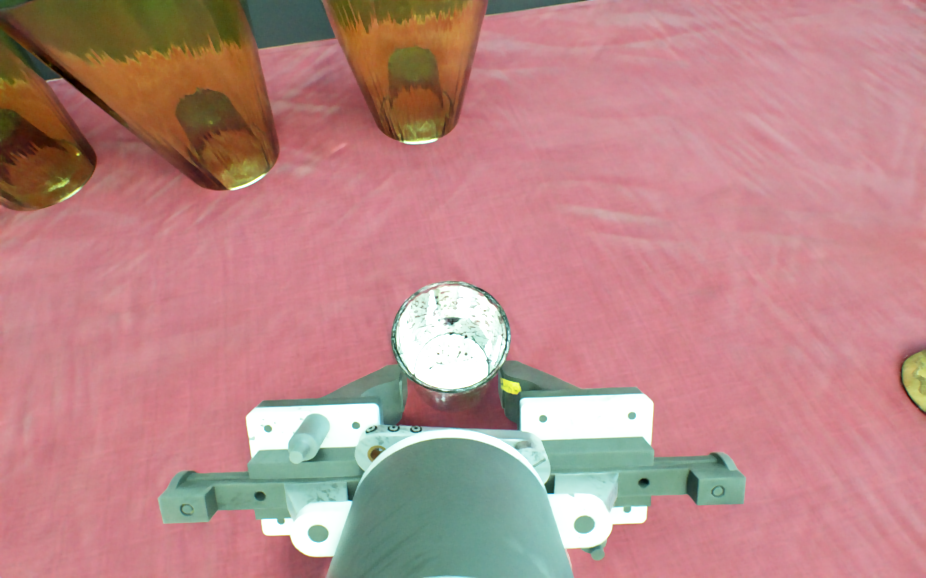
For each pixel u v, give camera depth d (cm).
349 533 8.9
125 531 21.4
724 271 28.4
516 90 36.9
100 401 24.4
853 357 25.6
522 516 8.6
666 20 41.7
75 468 22.8
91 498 22.1
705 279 28.1
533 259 28.9
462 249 29.3
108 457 23.0
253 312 27.0
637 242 29.5
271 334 26.3
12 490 22.3
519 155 33.3
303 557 20.9
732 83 37.3
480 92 36.8
